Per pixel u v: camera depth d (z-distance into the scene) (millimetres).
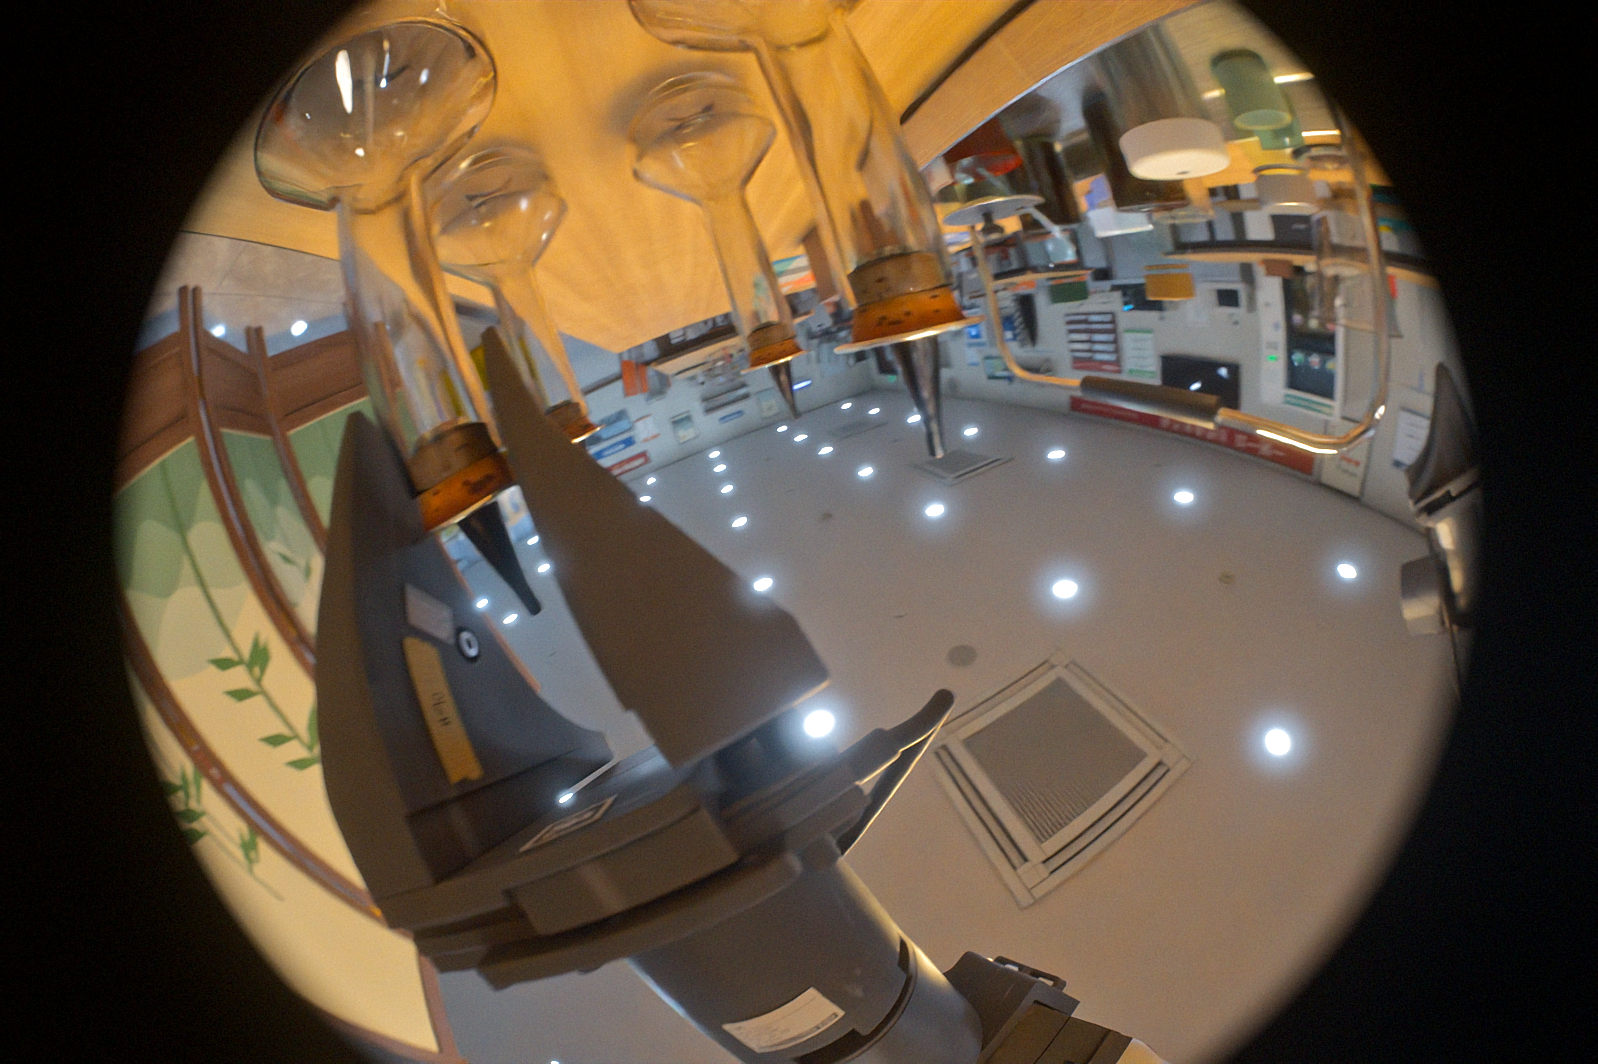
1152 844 772
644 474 9661
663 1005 729
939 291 58
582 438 131
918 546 3103
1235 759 803
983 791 1275
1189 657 1319
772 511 4725
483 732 53
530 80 54
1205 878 531
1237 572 1512
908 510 3692
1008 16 53
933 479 4065
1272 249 503
